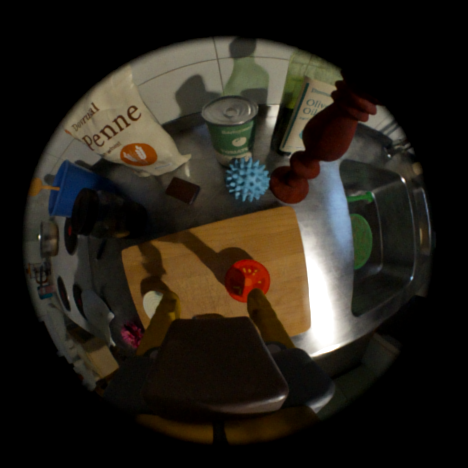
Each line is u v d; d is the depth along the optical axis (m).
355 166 0.214
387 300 0.181
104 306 0.254
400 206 0.215
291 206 0.214
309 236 0.211
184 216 0.233
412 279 0.160
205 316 0.208
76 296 0.273
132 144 0.124
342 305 0.200
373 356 0.700
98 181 0.196
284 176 0.191
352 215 0.338
